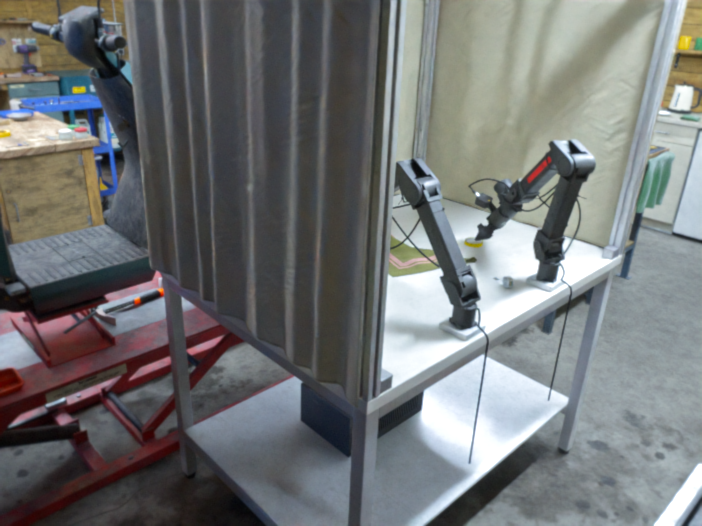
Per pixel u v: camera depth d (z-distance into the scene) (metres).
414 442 2.083
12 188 3.232
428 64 2.391
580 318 3.443
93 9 1.820
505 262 1.954
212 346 2.944
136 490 2.138
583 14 1.961
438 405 2.279
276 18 1.116
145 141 1.625
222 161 1.377
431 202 1.494
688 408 2.701
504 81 2.229
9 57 5.433
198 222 1.538
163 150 1.589
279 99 1.177
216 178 1.404
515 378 2.463
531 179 1.780
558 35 2.027
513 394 2.361
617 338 3.250
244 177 1.342
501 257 1.992
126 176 2.220
